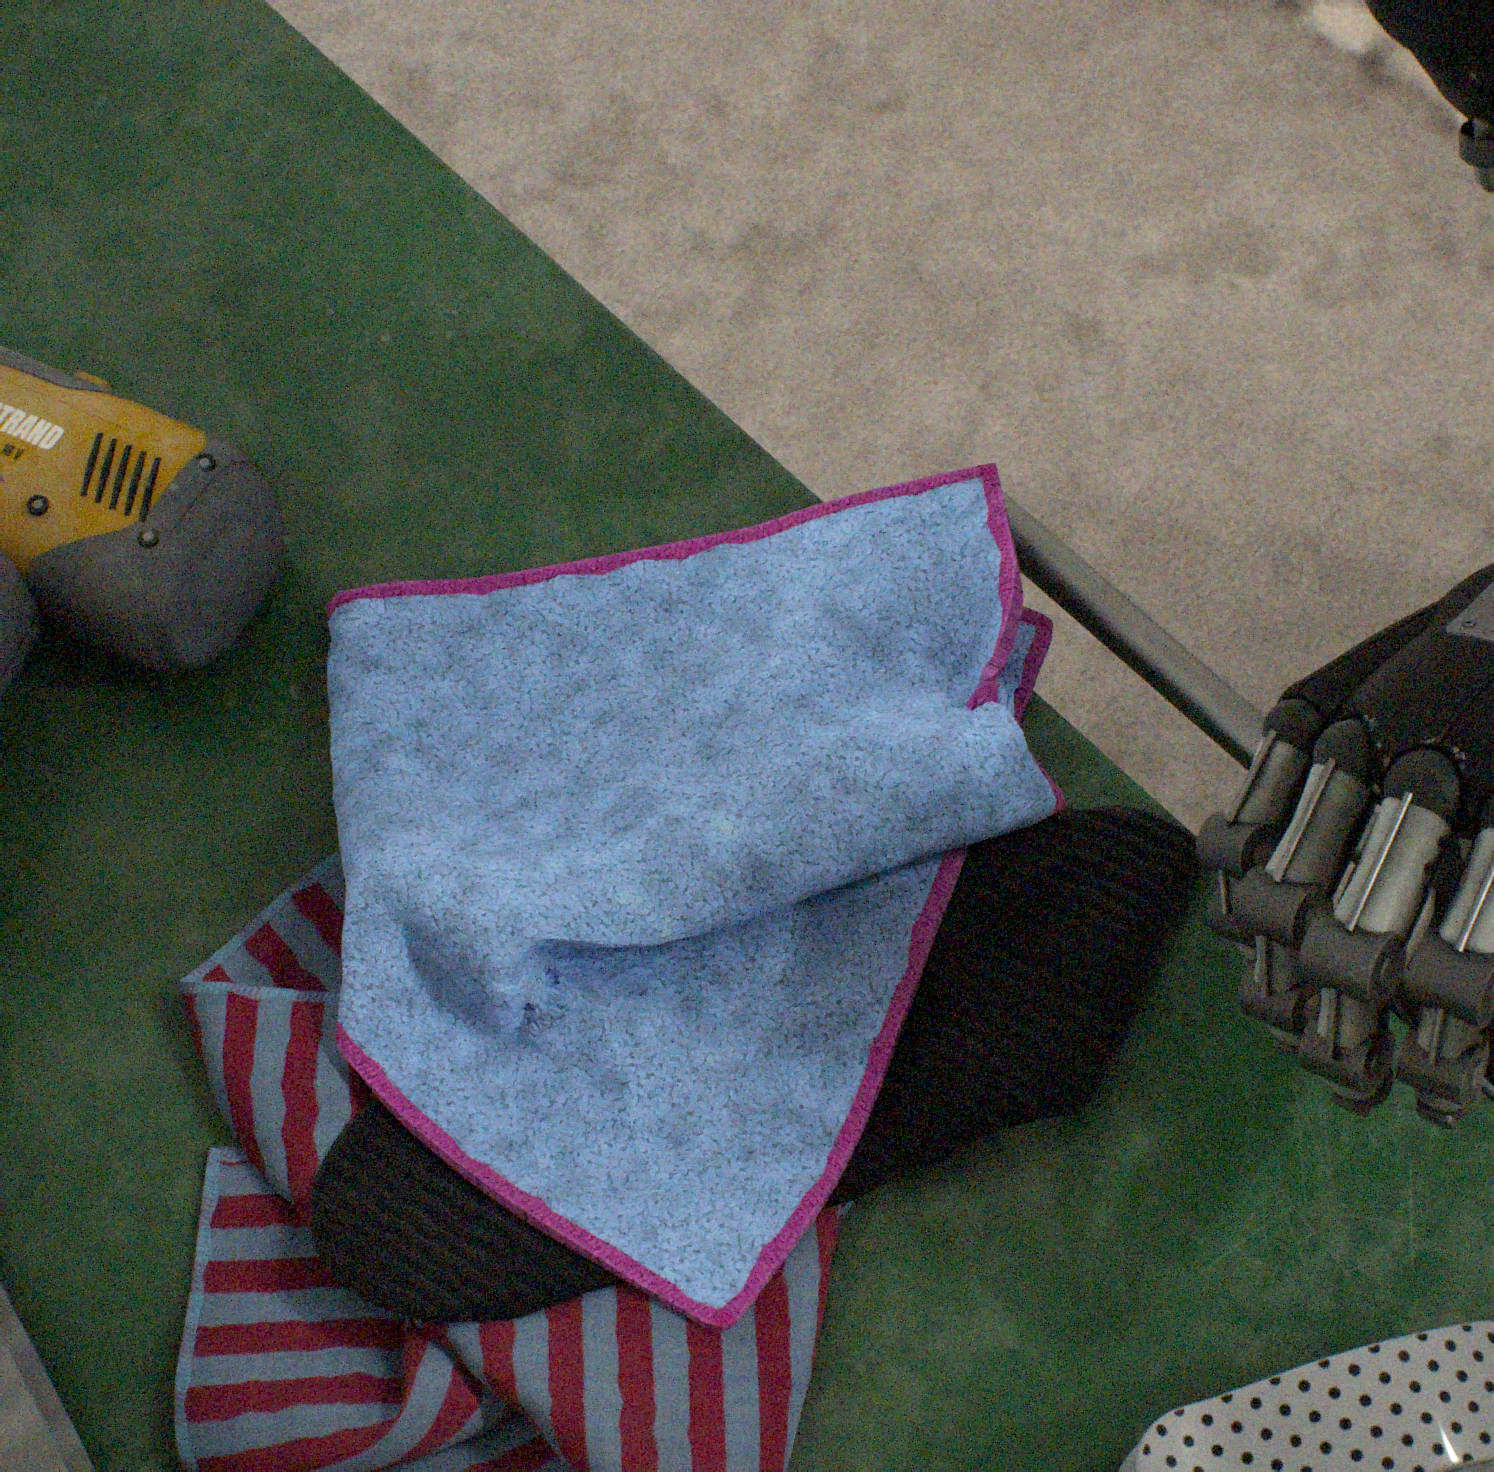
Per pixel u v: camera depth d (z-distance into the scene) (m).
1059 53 1.618
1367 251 1.535
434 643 0.773
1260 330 1.516
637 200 1.591
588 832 0.721
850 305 1.545
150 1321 0.694
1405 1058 0.582
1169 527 1.462
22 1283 0.702
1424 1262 0.677
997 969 0.711
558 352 0.824
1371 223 1.544
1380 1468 0.612
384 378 0.825
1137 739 1.405
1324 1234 0.682
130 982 0.738
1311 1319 0.672
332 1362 0.675
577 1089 0.699
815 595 0.762
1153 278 1.538
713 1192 0.680
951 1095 0.692
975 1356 0.674
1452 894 0.584
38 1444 0.651
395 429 0.816
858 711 0.736
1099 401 1.502
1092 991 0.699
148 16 0.899
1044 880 0.720
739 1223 0.675
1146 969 0.704
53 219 0.863
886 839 0.710
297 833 0.756
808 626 0.755
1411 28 0.511
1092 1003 0.698
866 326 1.537
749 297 1.553
